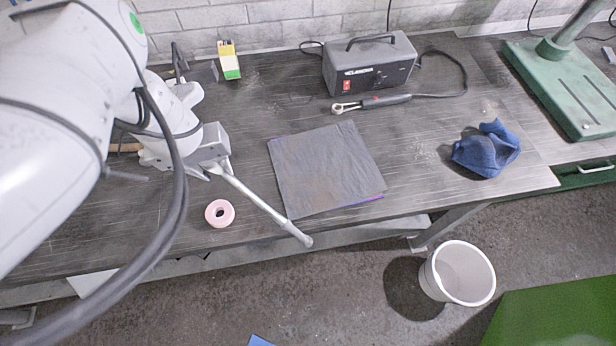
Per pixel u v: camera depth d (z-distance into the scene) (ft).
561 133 3.020
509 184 2.568
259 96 3.084
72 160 0.461
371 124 2.901
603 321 2.826
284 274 4.892
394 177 2.597
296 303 4.668
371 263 4.991
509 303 4.438
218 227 2.332
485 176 2.539
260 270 4.923
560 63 3.372
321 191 2.502
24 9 0.674
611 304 2.877
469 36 3.945
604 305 2.940
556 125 3.073
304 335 4.444
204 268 4.311
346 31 3.519
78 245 2.275
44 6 0.639
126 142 2.774
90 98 0.545
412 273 4.912
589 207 5.539
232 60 2.894
